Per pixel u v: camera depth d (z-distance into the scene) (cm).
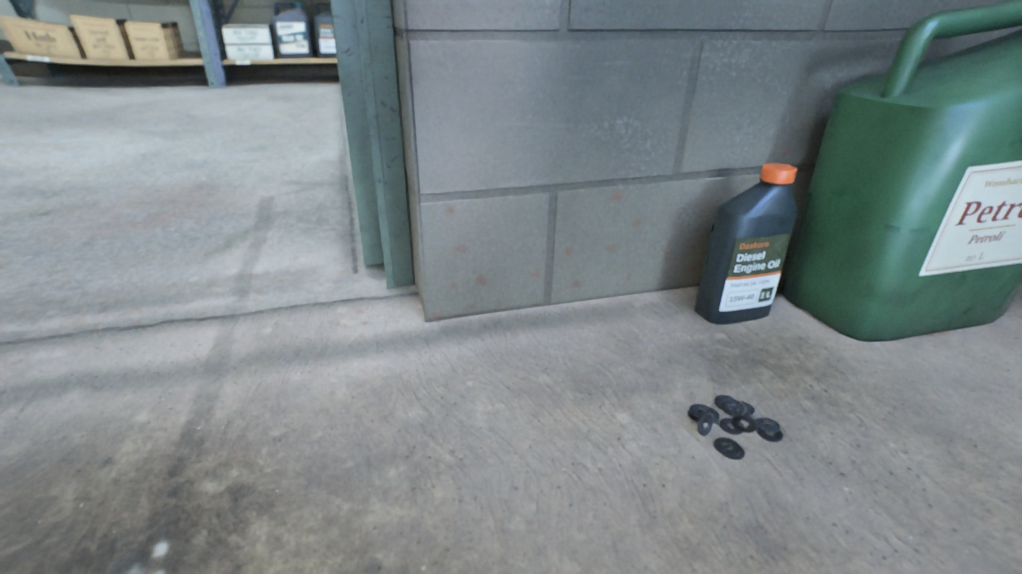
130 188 138.3
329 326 80.7
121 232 112.2
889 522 51.3
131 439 59.6
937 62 73.7
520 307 85.7
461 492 53.7
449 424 62.2
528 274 82.9
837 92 77.1
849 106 74.2
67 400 65.3
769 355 75.5
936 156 65.8
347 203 130.3
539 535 49.5
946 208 69.2
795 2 74.7
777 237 77.2
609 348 76.4
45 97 254.3
